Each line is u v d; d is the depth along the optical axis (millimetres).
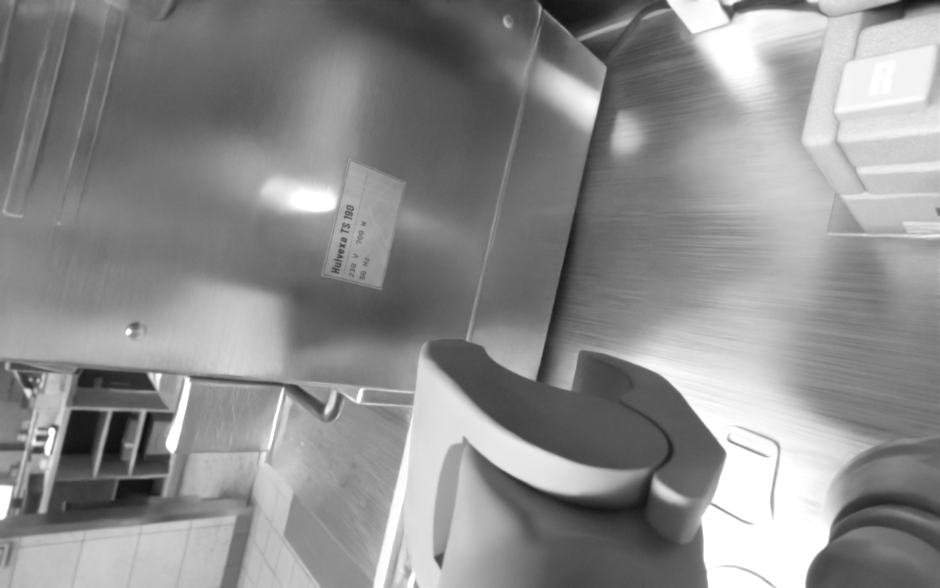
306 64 259
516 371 398
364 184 289
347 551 426
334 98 271
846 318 277
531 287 396
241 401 260
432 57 308
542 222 394
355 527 424
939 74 163
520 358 399
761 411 300
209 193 237
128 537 2675
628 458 117
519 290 387
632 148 404
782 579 277
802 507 276
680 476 112
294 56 254
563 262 436
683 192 363
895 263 265
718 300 331
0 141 188
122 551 2665
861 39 182
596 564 94
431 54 307
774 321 304
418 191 314
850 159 193
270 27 245
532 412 134
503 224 367
